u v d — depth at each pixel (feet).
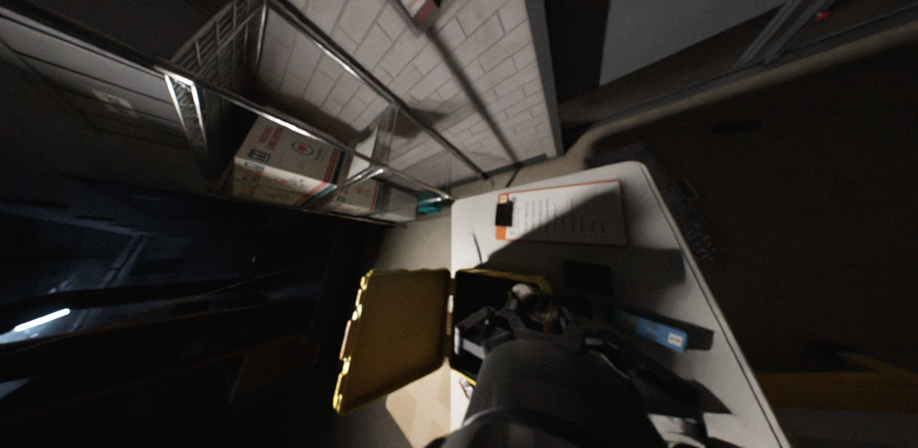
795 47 2.385
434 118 2.932
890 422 1.221
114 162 4.441
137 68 1.133
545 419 0.168
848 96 2.088
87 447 19.568
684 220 2.551
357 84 2.350
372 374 1.207
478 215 2.104
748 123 2.458
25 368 3.367
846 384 1.397
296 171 2.517
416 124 2.915
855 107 2.042
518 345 0.289
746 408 0.819
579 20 2.124
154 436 21.622
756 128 2.430
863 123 1.985
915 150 1.781
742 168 2.401
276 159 2.363
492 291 1.511
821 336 1.790
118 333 4.835
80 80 1.196
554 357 0.251
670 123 2.999
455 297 1.645
